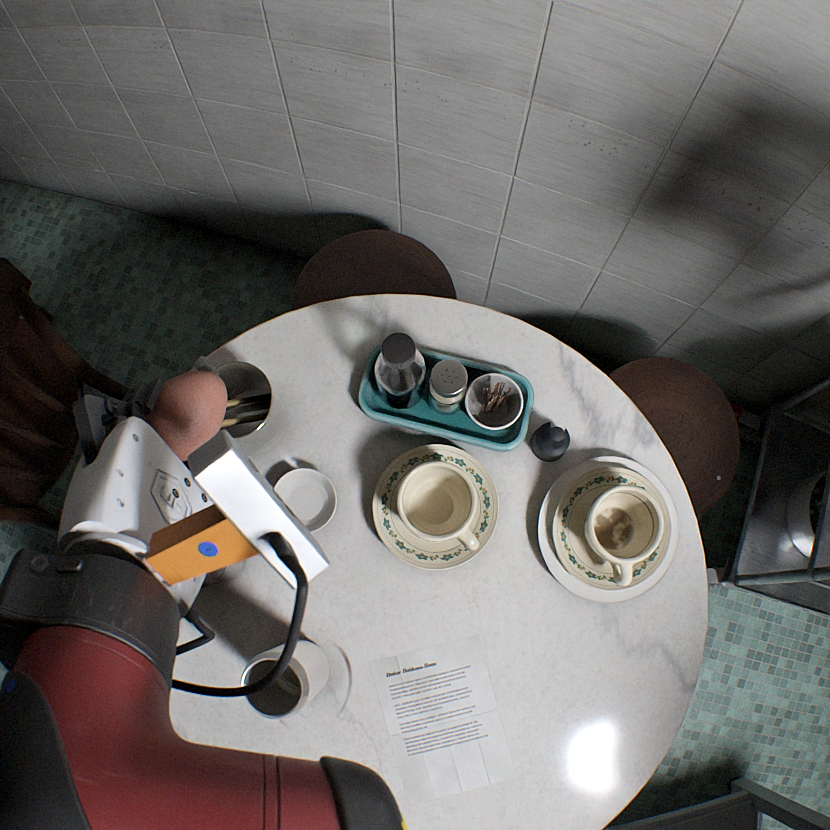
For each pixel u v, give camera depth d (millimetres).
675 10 615
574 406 820
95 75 1082
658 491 764
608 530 757
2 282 723
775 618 1484
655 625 760
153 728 263
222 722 724
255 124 1143
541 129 923
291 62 940
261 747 719
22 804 198
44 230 1696
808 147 723
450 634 755
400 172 1162
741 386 1476
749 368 1378
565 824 701
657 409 1133
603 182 990
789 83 638
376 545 777
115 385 1209
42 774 209
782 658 1460
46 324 890
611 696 740
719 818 1229
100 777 221
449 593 766
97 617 291
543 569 774
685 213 980
